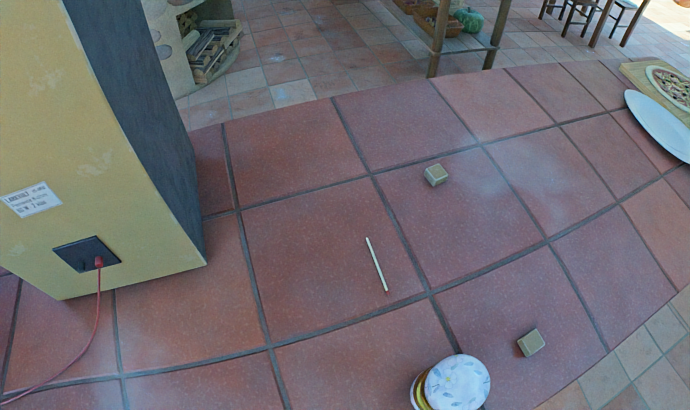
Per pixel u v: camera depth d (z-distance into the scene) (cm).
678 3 464.9
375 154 63.9
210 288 48.2
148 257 43.2
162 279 48.6
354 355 43.1
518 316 45.7
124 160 29.9
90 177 29.6
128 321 44.1
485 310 46.5
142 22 38.7
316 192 58.7
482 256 51.7
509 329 44.6
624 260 50.0
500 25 208.9
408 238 53.7
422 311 46.7
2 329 40.1
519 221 55.5
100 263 38.1
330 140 66.0
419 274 50.4
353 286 49.0
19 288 45.0
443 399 29.0
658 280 47.0
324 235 53.9
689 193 59.3
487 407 38.1
